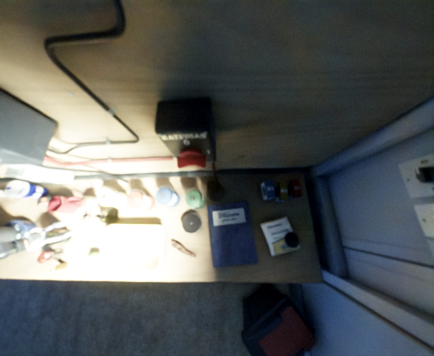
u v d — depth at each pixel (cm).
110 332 134.6
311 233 65.7
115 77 23.2
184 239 69.0
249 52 19.9
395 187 43.4
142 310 137.6
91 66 21.5
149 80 23.7
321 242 78.8
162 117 26.1
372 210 50.4
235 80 23.9
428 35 18.3
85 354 131.4
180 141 28.5
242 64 21.4
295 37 18.3
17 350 136.0
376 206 49.1
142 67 21.7
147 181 78.6
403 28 17.6
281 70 22.3
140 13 16.1
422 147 37.3
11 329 141.2
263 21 16.8
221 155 51.2
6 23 16.8
